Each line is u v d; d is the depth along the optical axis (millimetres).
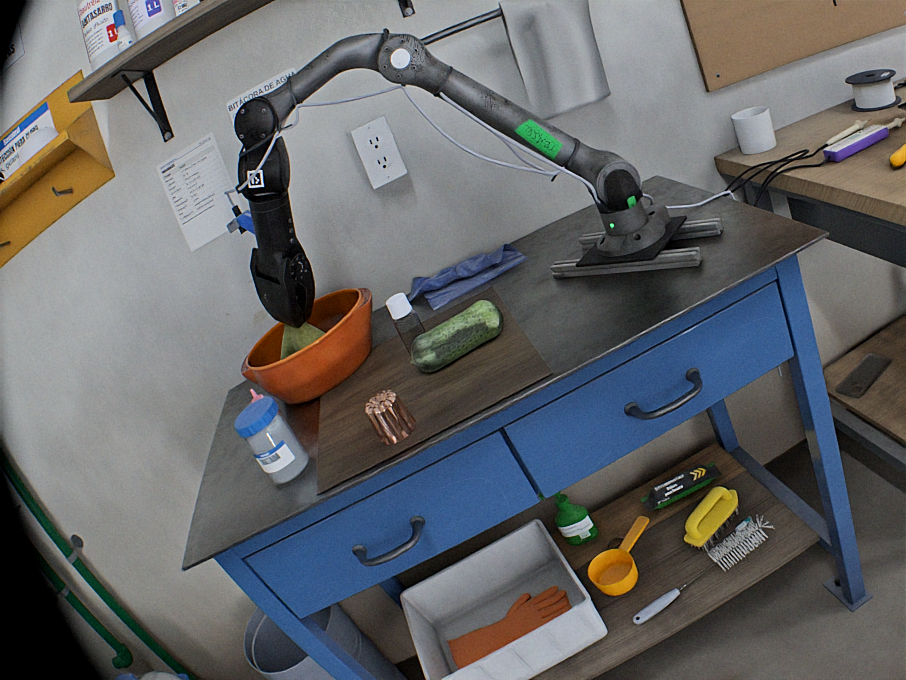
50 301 767
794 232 918
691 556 1269
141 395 919
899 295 1837
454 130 1143
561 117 1239
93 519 871
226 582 1080
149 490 952
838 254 1677
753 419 1688
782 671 1163
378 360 926
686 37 1317
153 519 963
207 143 903
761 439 1722
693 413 900
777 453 1767
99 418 867
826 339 1737
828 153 1182
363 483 688
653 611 1140
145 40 654
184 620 1025
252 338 1034
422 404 771
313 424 801
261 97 706
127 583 931
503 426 771
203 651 1060
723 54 1349
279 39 928
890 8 1533
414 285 1129
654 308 834
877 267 1761
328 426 782
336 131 1032
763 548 1237
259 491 675
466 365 833
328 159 1038
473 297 1038
